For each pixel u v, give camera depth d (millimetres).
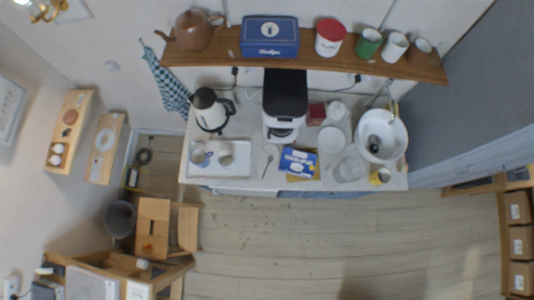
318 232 1817
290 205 1898
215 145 1133
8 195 758
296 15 775
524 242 1389
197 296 1629
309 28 823
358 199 1906
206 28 700
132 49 960
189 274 1692
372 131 1127
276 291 1653
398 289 1617
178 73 1163
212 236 1807
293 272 1706
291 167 1043
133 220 1830
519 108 479
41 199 977
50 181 1057
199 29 679
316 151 1124
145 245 1298
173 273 1264
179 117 1738
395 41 748
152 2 711
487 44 590
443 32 733
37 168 962
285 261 1739
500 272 1567
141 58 1030
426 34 765
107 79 1205
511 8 458
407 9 673
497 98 568
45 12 550
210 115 1018
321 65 762
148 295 897
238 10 764
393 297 1595
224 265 1726
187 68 1120
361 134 1119
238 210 1884
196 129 1166
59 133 1075
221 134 1113
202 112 984
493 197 1856
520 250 1412
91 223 1414
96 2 674
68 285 831
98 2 676
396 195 1909
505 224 1666
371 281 1657
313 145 1136
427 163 977
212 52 783
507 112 527
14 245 750
